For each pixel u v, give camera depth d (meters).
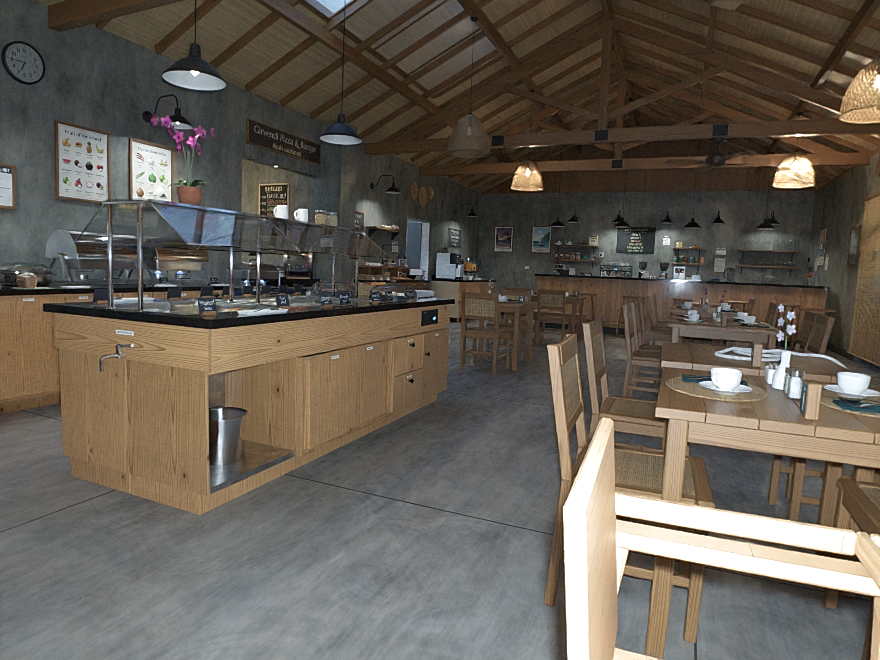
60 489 2.535
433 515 2.459
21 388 3.708
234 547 2.100
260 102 6.644
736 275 12.097
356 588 1.867
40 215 4.434
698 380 1.811
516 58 7.918
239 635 1.596
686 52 7.064
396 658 1.532
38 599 1.702
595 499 0.527
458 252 13.203
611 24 7.390
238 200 6.457
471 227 13.870
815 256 10.925
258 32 5.507
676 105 10.652
